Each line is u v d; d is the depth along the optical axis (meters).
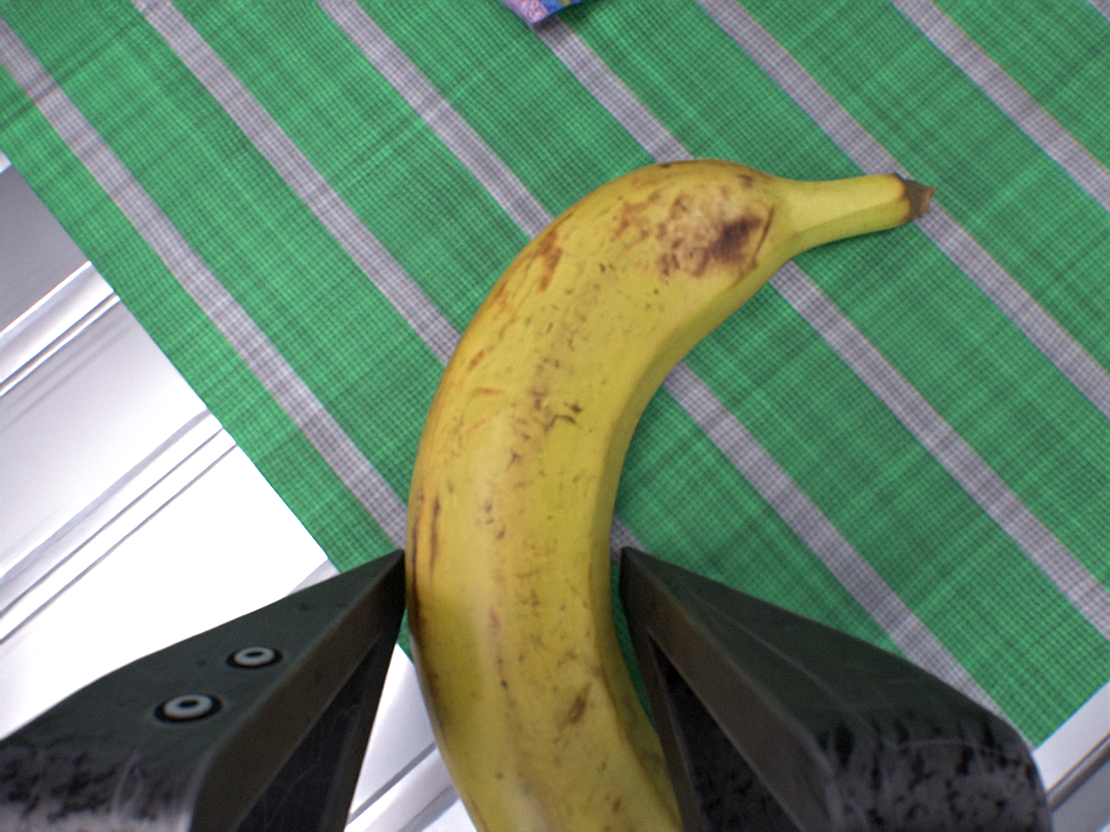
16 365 0.172
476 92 0.165
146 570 0.156
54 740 0.070
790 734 0.075
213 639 0.095
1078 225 0.156
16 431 0.160
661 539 0.151
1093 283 0.155
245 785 0.076
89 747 0.069
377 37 0.167
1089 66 0.161
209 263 0.162
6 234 0.166
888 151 0.160
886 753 0.070
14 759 0.067
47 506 0.158
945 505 0.150
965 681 0.146
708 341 0.156
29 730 0.071
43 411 0.161
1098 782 0.152
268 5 0.169
